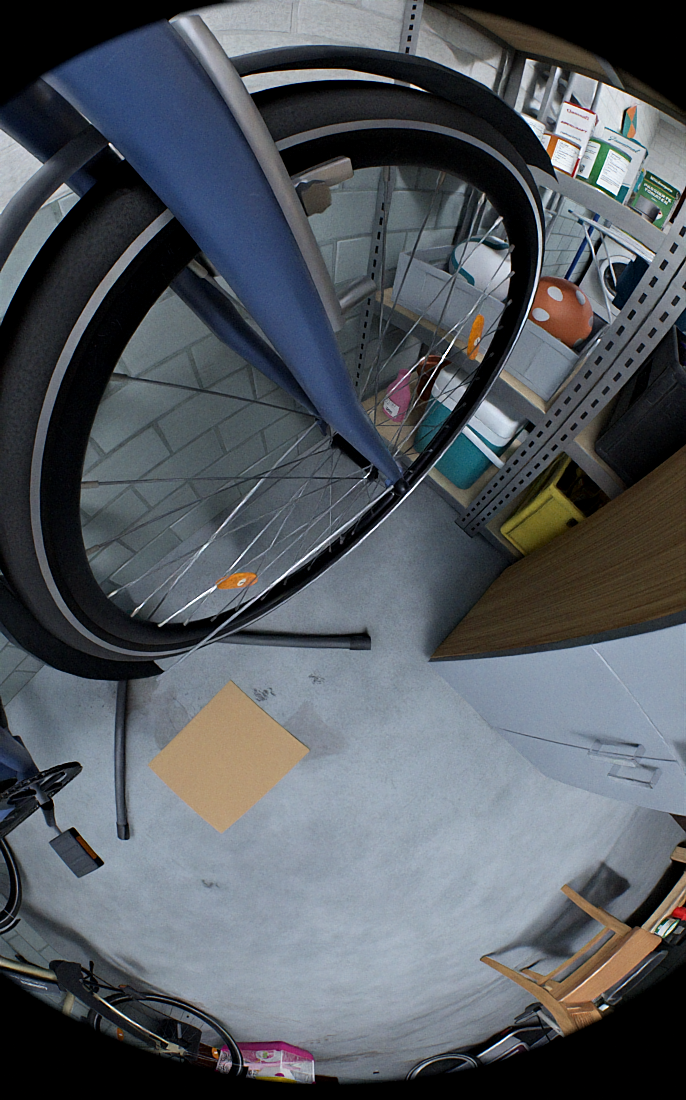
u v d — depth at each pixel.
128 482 0.155
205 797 0.717
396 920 0.561
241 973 0.394
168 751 0.760
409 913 0.574
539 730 0.547
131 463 0.628
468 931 0.516
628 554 0.343
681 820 0.545
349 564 1.017
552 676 0.393
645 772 0.299
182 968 0.358
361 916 0.571
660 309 0.257
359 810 0.738
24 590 0.123
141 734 0.772
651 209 0.154
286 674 0.883
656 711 0.238
